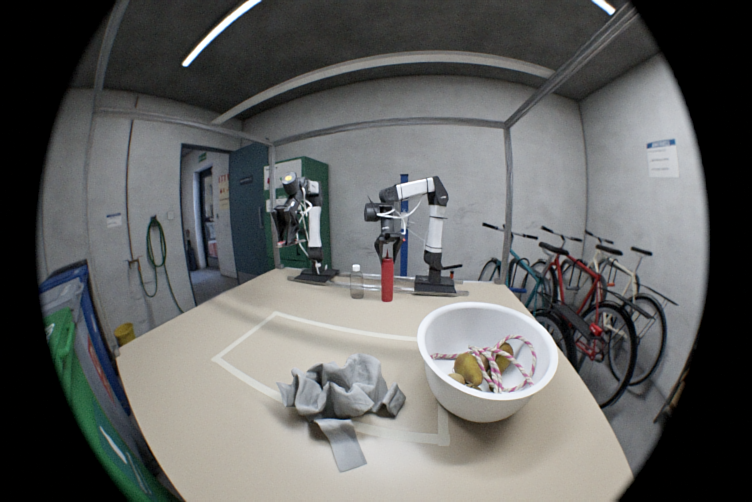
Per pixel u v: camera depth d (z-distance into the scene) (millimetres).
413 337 581
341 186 2353
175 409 207
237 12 658
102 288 634
